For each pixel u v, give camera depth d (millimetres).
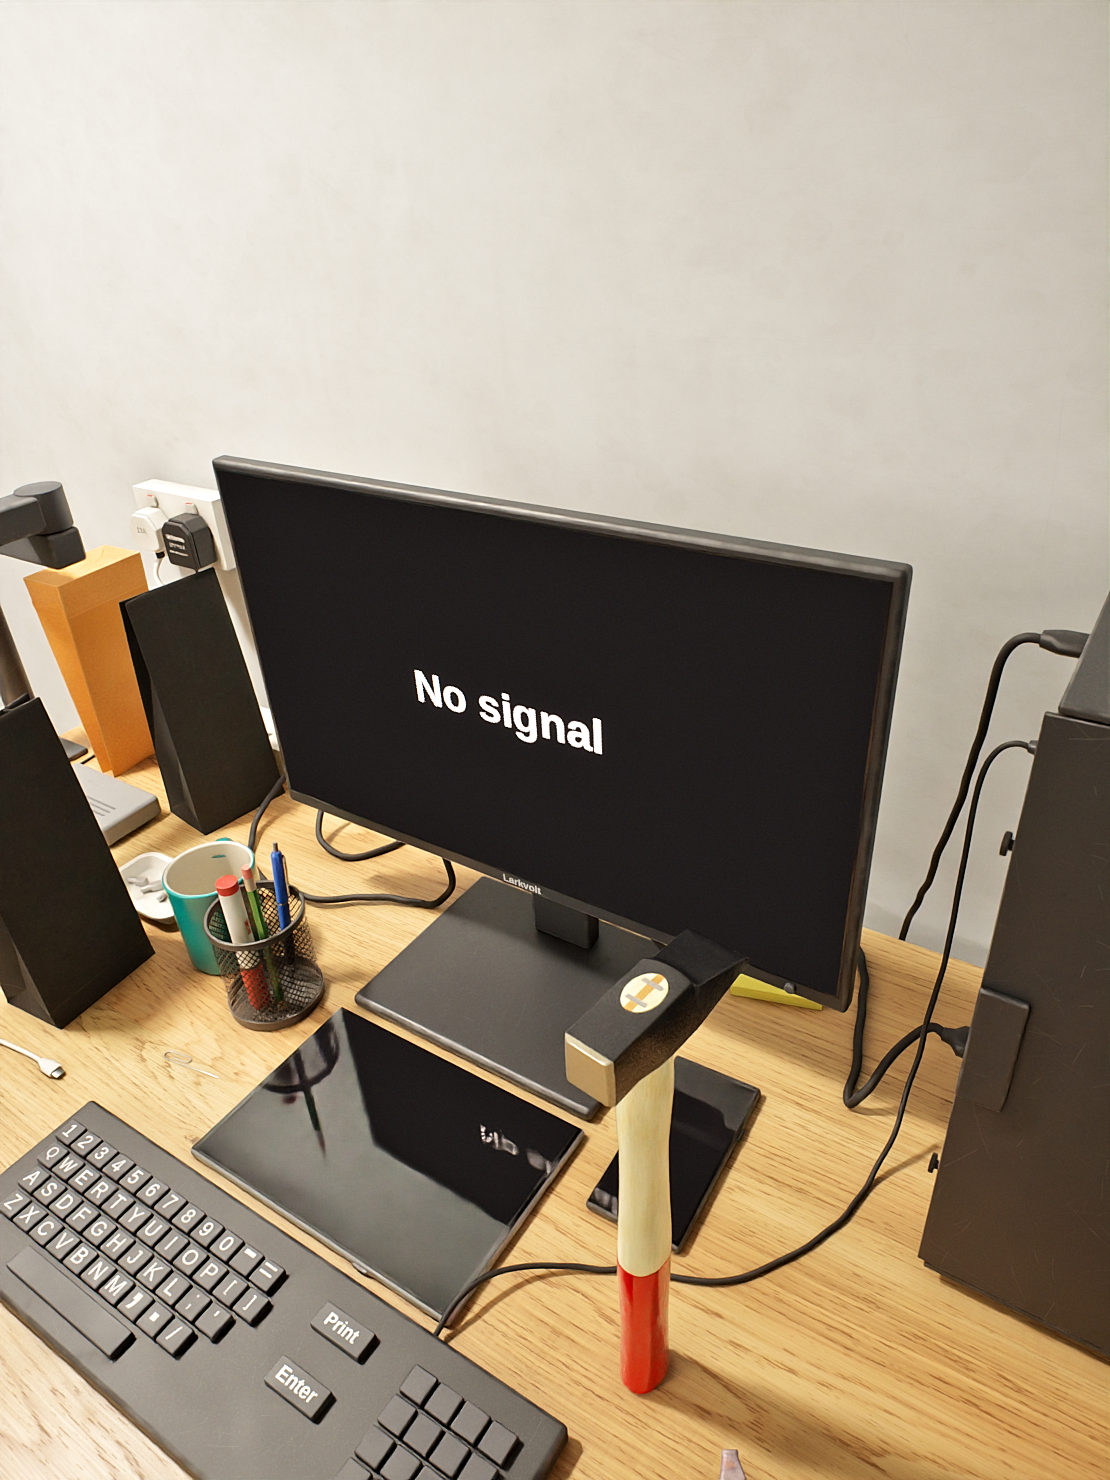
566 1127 740
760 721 613
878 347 723
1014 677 782
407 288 922
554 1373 604
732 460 826
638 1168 479
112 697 1167
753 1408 582
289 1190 708
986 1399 579
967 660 797
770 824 646
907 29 626
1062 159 615
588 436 891
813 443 782
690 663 621
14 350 1302
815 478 795
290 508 757
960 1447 559
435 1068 793
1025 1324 613
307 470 740
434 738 791
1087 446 680
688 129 724
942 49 621
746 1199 693
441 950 903
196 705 1047
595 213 792
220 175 980
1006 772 823
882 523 782
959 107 631
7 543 933
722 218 741
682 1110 747
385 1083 783
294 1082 789
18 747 801
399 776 840
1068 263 638
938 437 730
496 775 771
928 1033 808
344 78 857
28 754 809
